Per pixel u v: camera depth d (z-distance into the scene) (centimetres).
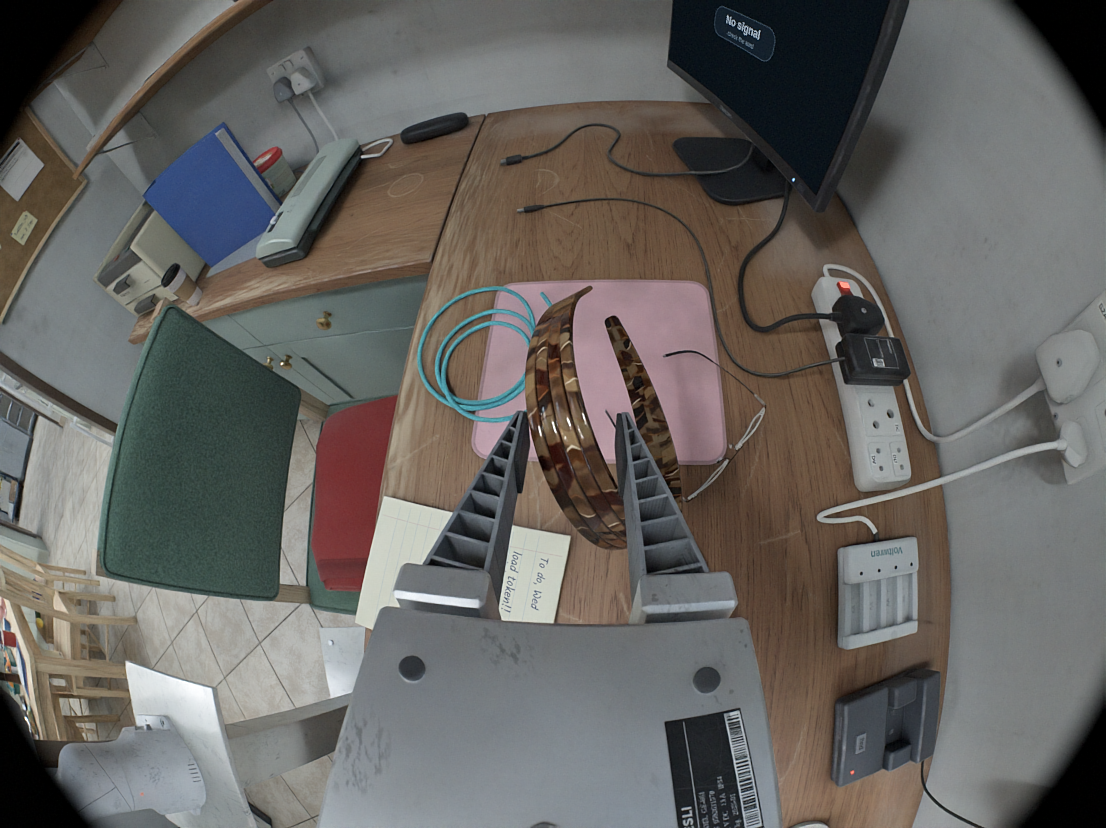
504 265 53.6
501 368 46.9
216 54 43.9
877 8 14.0
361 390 106.4
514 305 50.2
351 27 50.2
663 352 44.8
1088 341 10.0
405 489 43.2
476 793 5.3
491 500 13.2
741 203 52.5
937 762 20.0
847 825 20.2
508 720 6.7
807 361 42.2
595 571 37.3
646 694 7.1
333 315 71.6
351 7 45.5
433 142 72.5
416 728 6.4
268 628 109.0
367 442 64.4
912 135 30.0
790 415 40.2
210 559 44.3
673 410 42.1
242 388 56.3
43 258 40.6
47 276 44.0
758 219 51.7
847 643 28.2
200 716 30.9
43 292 43.7
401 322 74.2
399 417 46.8
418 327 51.6
